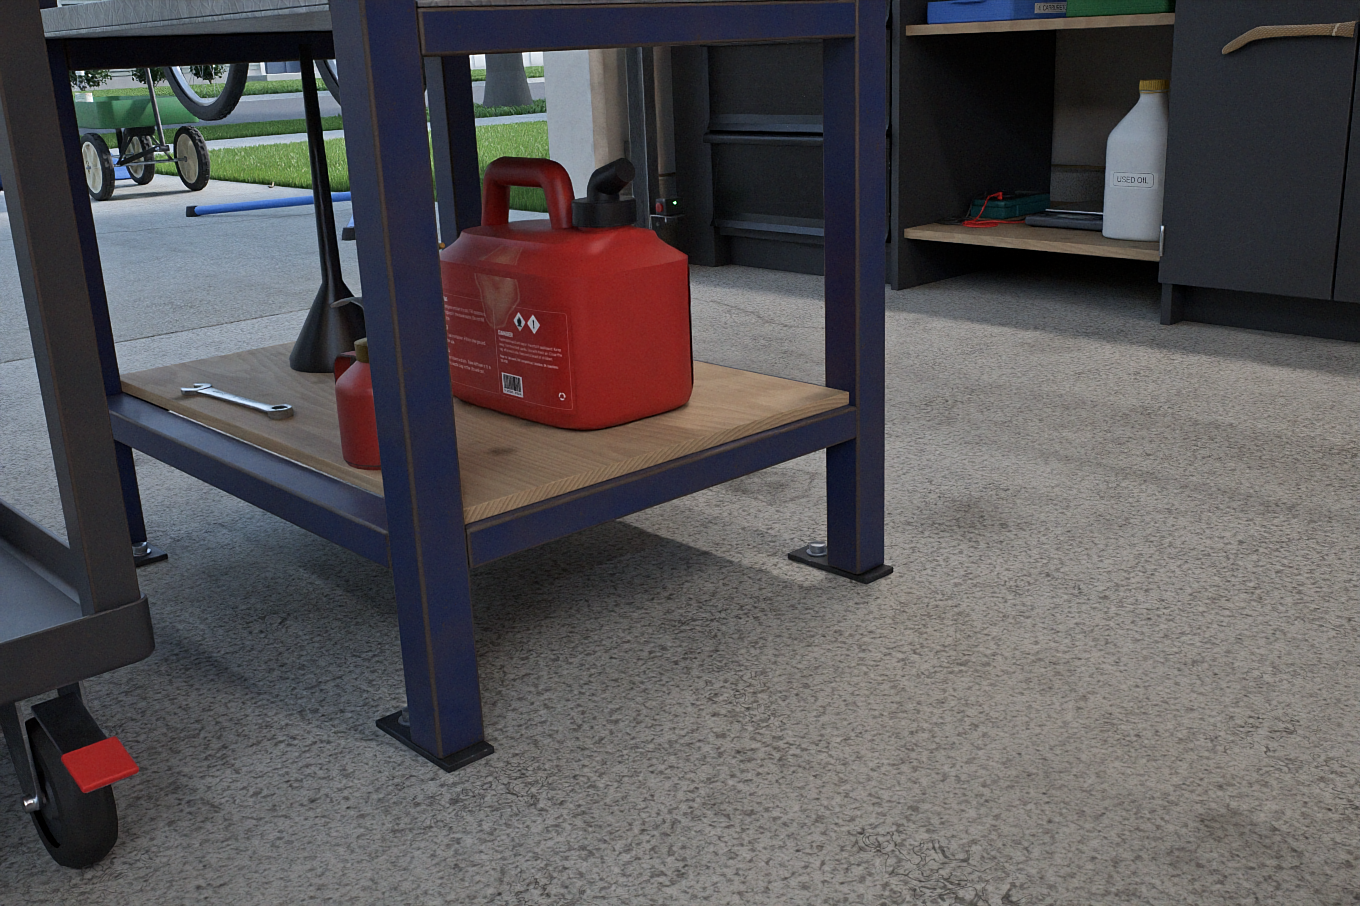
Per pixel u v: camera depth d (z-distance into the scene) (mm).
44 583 936
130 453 1391
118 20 1074
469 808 906
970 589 1224
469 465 1039
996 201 2698
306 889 825
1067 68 2871
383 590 1281
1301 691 1014
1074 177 2917
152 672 1130
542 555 1352
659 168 3107
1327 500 1409
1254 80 2034
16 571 961
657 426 1122
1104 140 2846
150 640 820
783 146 2786
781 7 1045
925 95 2599
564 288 1074
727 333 2337
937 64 2606
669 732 994
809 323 2389
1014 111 2808
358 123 840
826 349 1214
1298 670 1046
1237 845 829
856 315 1180
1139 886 793
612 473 1029
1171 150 2155
